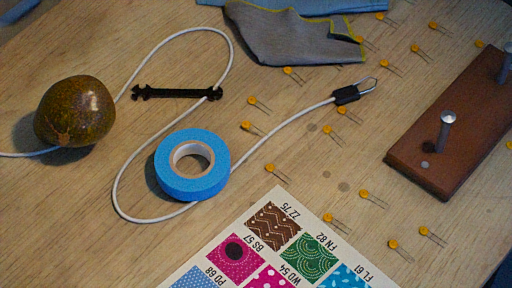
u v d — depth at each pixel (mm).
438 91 1084
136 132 1049
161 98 1075
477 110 1050
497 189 1012
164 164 1000
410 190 1010
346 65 1104
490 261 963
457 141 1026
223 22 1138
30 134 1046
